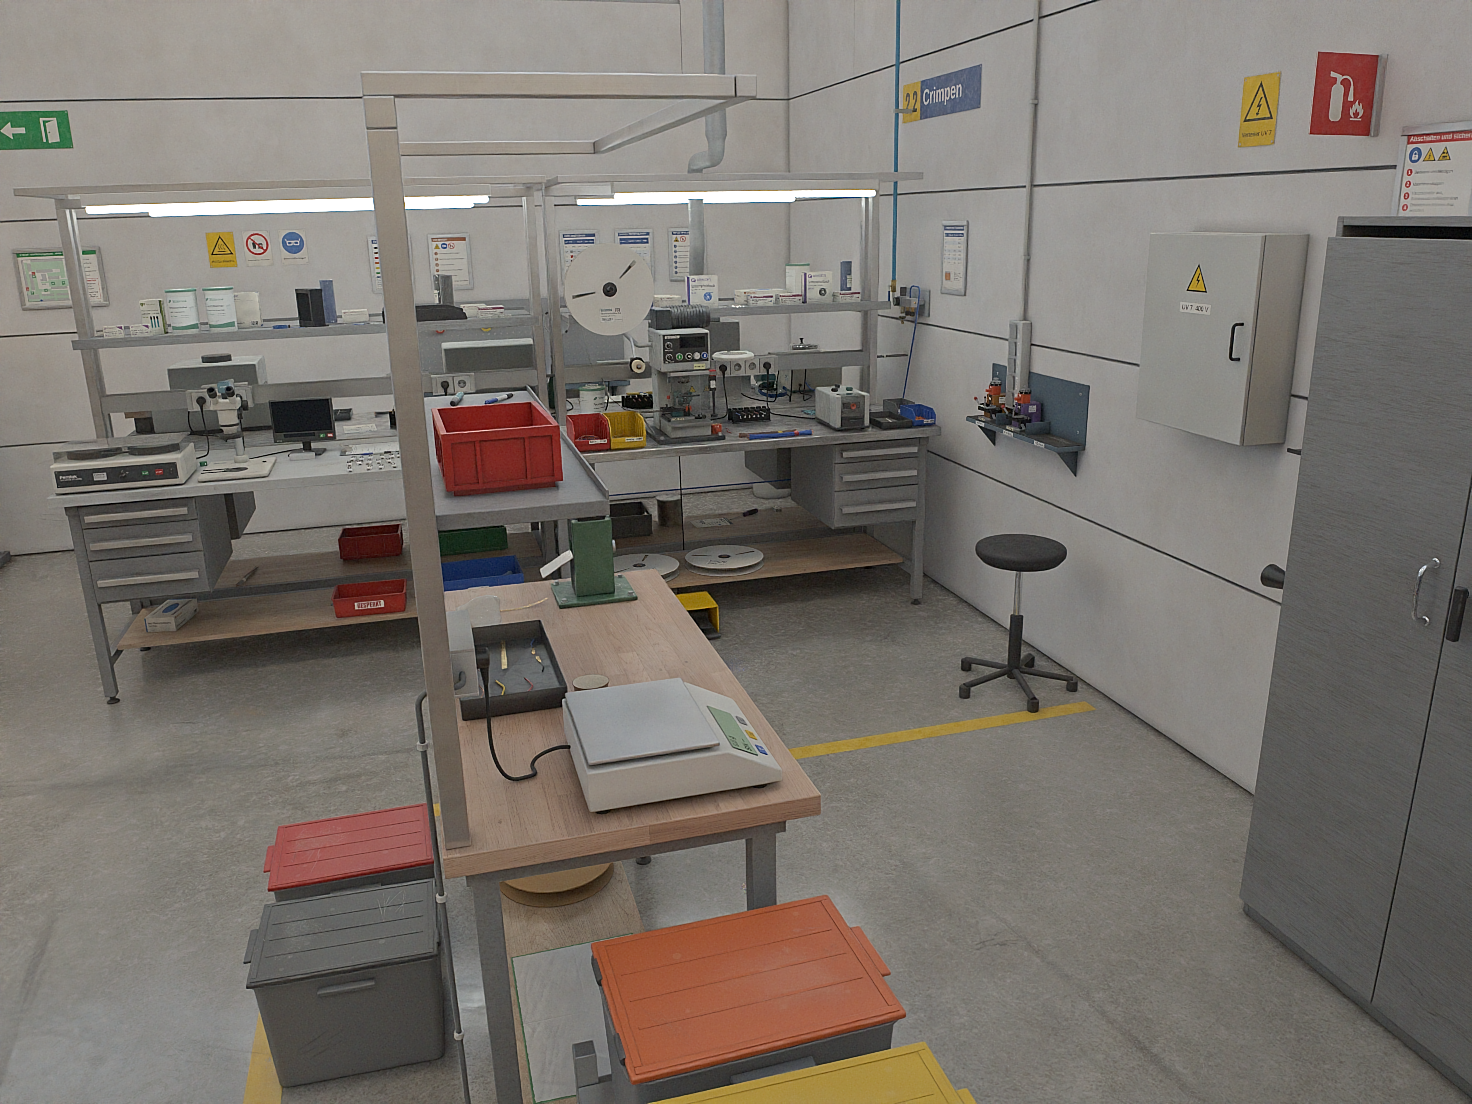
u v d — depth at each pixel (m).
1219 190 3.320
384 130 1.367
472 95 1.390
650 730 1.830
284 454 4.643
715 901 2.984
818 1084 1.378
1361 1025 2.451
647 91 1.449
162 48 5.847
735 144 6.882
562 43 6.427
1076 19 3.919
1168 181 3.541
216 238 6.186
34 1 5.614
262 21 5.950
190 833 3.357
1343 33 2.806
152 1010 2.581
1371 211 2.790
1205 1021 2.485
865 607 5.217
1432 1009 2.281
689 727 1.838
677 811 1.767
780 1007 1.518
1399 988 2.363
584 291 4.498
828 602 5.296
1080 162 3.996
